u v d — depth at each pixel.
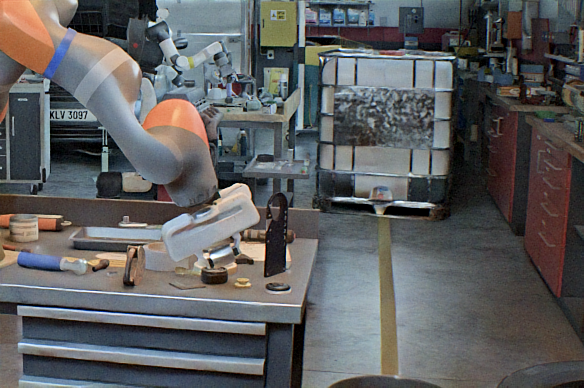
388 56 7.000
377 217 7.216
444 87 6.919
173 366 2.178
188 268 2.368
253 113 6.173
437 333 4.541
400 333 4.568
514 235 6.518
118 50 2.015
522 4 9.238
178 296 2.145
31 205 2.905
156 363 2.190
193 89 4.910
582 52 6.329
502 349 4.269
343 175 7.306
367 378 2.625
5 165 8.086
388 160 7.150
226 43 16.267
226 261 2.050
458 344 4.371
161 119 1.969
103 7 9.980
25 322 2.314
